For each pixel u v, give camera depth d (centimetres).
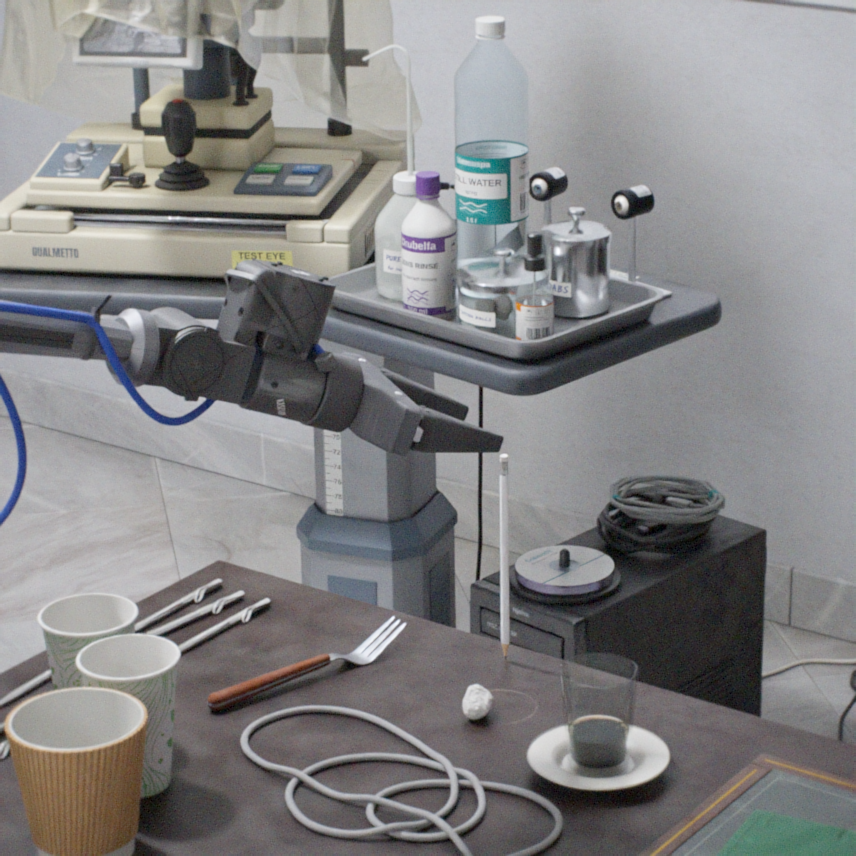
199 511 443.1
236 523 437.6
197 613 223.3
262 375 183.6
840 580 385.9
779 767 193.0
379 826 187.5
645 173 386.4
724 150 376.7
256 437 451.0
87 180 303.1
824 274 372.8
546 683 210.4
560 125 393.2
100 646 194.4
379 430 185.5
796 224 373.1
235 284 183.6
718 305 289.8
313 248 296.2
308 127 332.4
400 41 407.0
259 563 421.0
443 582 319.8
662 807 190.2
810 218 371.4
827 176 367.6
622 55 382.5
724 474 394.3
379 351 281.9
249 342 182.8
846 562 385.6
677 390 394.9
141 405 178.8
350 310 287.6
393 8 405.9
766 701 369.7
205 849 185.6
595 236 281.2
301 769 197.0
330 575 314.4
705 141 378.2
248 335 182.5
